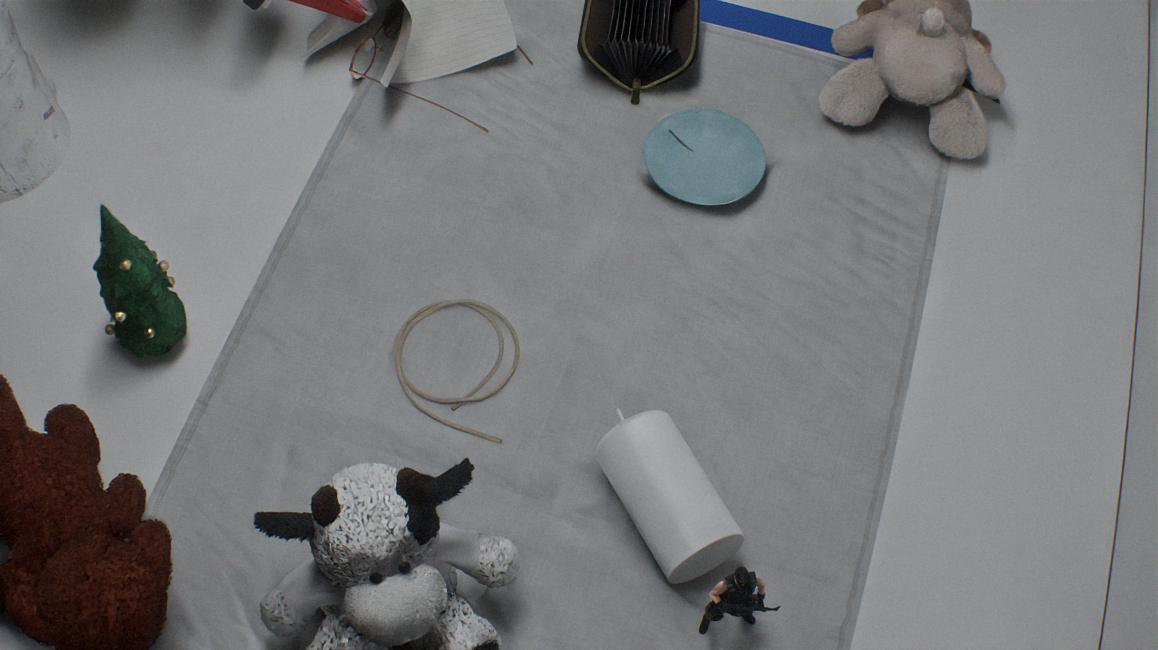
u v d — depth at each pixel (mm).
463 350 1201
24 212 1270
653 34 1345
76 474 1014
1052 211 1308
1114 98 1396
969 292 1252
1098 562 1107
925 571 1101
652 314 1227
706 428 1167
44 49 1386
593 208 1288
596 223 1279
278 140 1323
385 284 1236
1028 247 1283
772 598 1085
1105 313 1245
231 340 1199
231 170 1302
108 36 1397
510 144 1327
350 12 1317
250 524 1105
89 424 1115
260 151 1316
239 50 1388
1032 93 1392
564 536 1104
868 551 1109
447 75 1373
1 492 995
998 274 1264
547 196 1294
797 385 1192
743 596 1004
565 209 1287
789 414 1176
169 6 1422
